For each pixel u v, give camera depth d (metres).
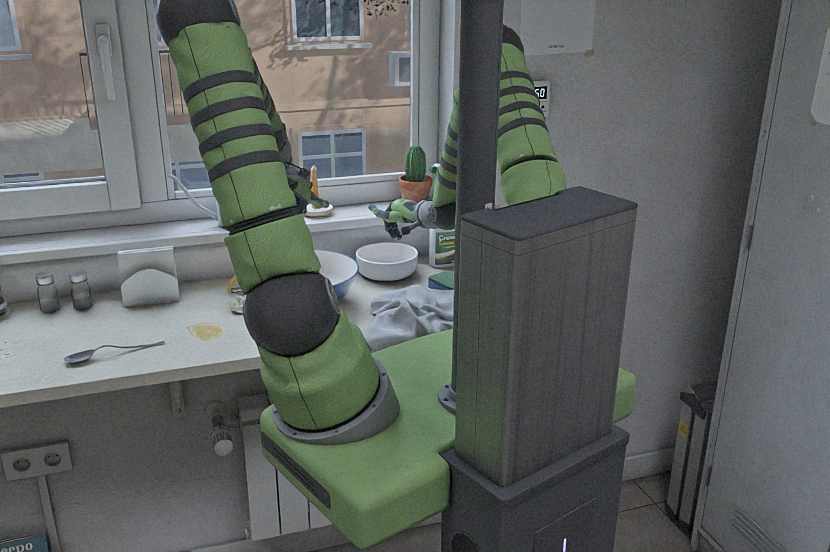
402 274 1.995
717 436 2.255
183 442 2.166
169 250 1.866
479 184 1.050
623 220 0.991
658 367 2.625
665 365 2.632
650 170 2.337
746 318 2.087
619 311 1.046
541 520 1.054
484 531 1.036
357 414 1.101
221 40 1.027
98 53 1.830
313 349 1.060
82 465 2.096
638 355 2.579
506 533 1.014
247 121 1.022
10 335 1.728
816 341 1.872
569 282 0.962
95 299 1.903
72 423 2.045
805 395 1.925
